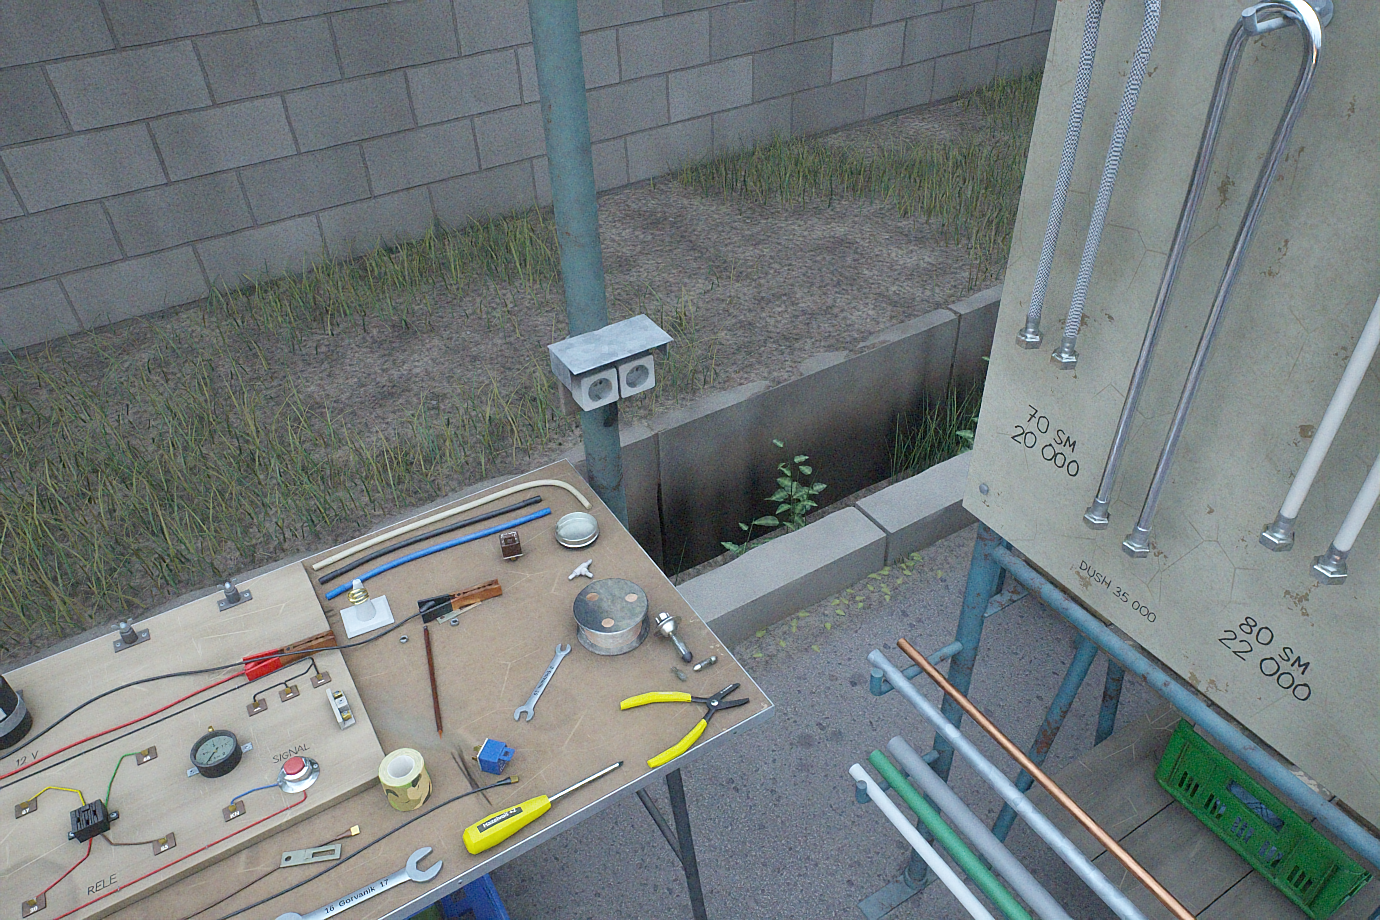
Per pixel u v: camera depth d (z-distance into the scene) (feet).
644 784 3.811
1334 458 2.624
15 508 7.597
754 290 10.693
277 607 4.471
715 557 10.087
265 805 3.675
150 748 3.884
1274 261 2.575
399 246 11.655
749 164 12.778
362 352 9.946
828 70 13.594
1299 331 2.584
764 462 9.694
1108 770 5.506
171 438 8.895
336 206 11.015
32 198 9.445
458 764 3.845
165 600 7.297
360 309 10.641
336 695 4.014
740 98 13.078
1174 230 2.794
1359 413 2.523
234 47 9.670
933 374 10.401
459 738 3.940
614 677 4.155
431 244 11.104
